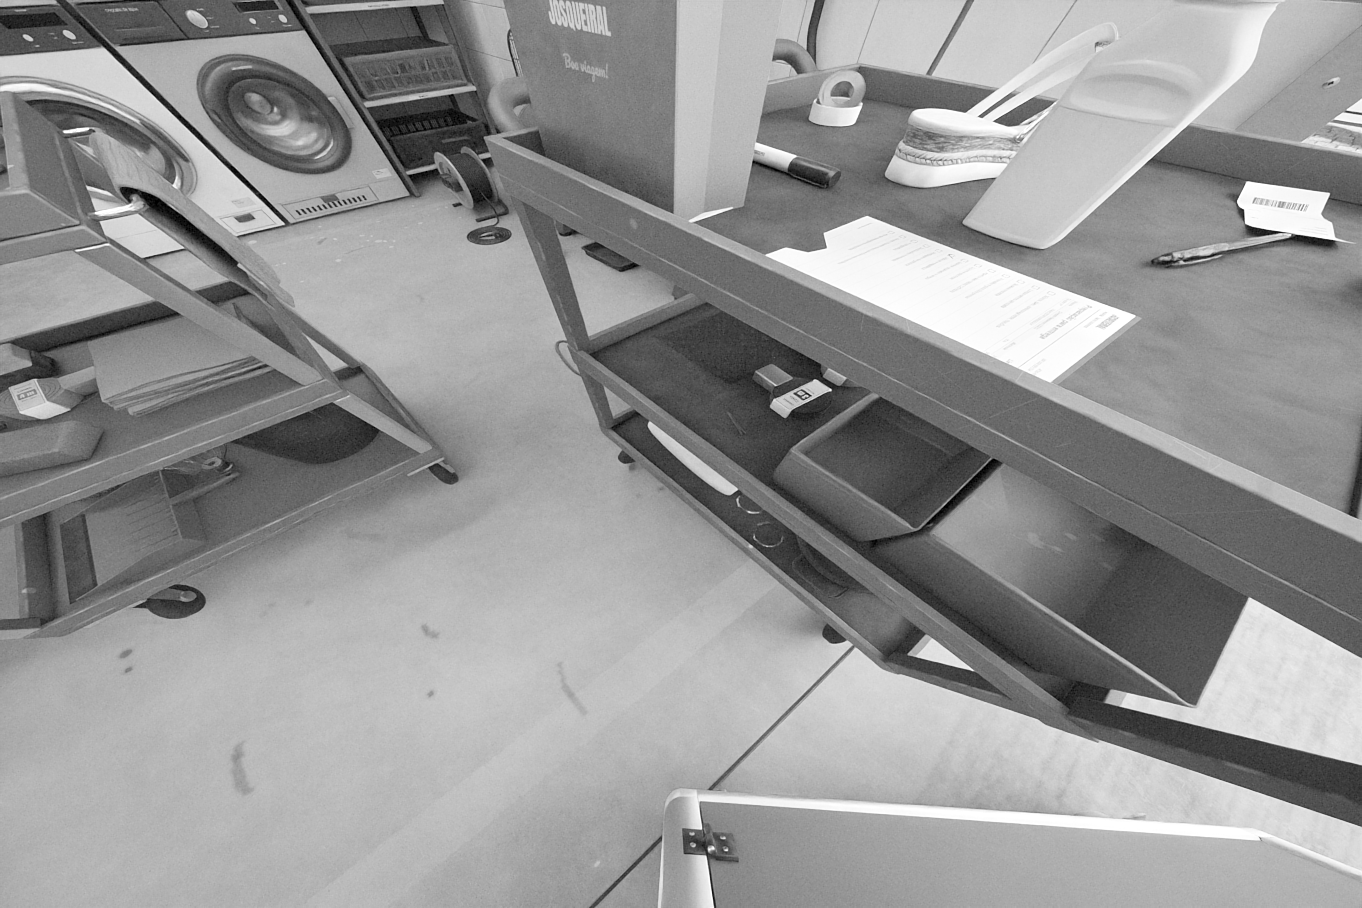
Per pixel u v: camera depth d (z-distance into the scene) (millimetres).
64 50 1256
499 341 1415
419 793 691
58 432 527
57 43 1234
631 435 938
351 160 1855
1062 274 276
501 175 374
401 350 1383
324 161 1777
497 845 653
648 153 273
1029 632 351
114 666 803
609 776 706
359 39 1923
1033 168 265
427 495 1042
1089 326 241
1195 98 206
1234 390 209
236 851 647
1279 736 747
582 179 292
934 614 393
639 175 294
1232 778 249
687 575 921
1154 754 290
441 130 2084
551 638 839
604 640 838
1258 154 363
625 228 291
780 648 831
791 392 583
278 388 627
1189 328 241
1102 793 697
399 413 934
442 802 684
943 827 515
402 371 1321
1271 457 183
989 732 748
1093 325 241
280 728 744
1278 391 209
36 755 719
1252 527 145
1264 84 637
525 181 348
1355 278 275
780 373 605
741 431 569
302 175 1798
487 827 666
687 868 405
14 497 480
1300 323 244
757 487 478
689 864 412
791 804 549
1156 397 206
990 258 288
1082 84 228
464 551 952
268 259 1735
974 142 329
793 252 291
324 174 1838
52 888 622
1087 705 338
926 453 544
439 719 754
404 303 1548
